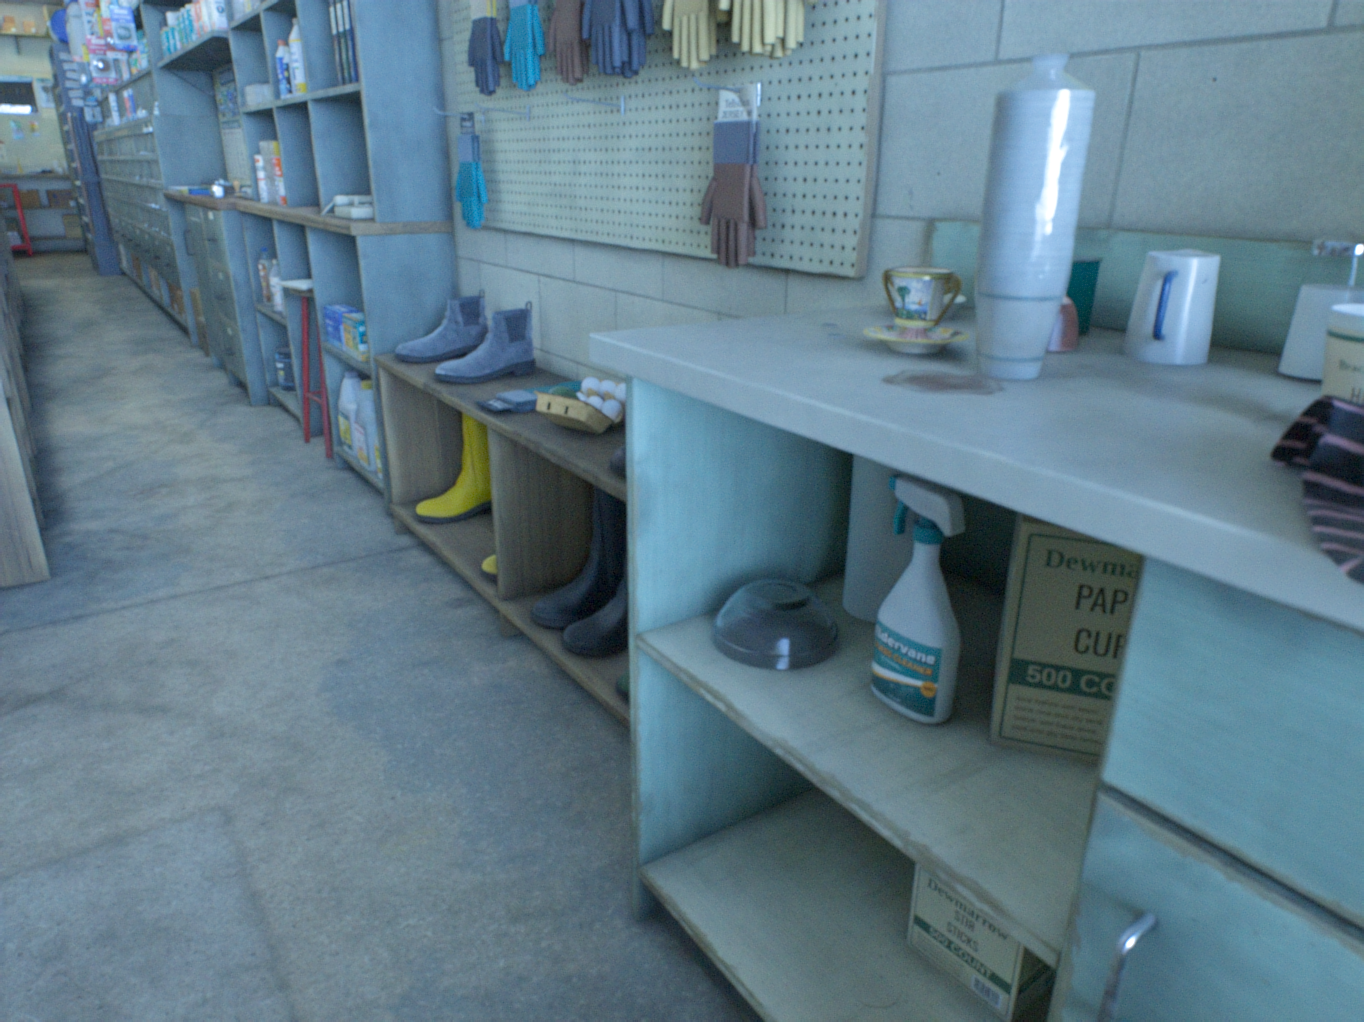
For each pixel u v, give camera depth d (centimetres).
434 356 263.9
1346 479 56.0
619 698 184.4
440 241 289.6
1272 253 99.7
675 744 135.8
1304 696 53.5
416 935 140.3
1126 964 63.4
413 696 203.1
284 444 383.2
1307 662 53.0
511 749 185.1
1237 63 100.5
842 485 139.4
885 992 118.4
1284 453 63.6
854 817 150.1
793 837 145.5
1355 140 93.0
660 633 125.5
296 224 367.3
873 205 146.9
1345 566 46.4
